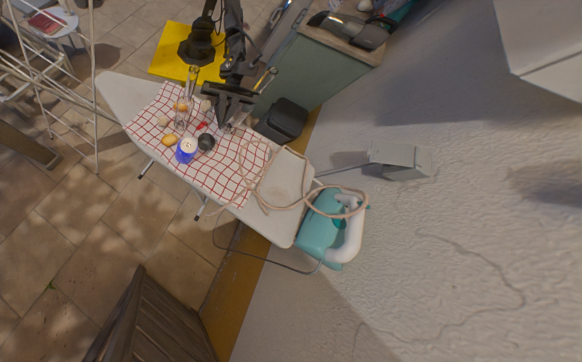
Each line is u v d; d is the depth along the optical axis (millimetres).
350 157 788
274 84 1430
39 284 1160
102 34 2146
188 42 896
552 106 379
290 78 1322
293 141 1387
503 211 357
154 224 1350
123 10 2356
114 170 1494
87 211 1354
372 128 773
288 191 641
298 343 544
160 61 931
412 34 895
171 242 1309
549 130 365
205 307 1123
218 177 643
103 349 918
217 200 613
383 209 551
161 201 1420
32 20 1492
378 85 898
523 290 296
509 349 279
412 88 712
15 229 1274
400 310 401
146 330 599
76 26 1537
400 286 423
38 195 1376
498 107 453
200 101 776
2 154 1484
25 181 1410
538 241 308
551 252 293
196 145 557
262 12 2553
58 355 1037
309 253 551
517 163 376
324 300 549
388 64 924
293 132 1280
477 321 315
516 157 382
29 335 1062
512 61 353
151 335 593
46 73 1557
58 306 1124
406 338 372
